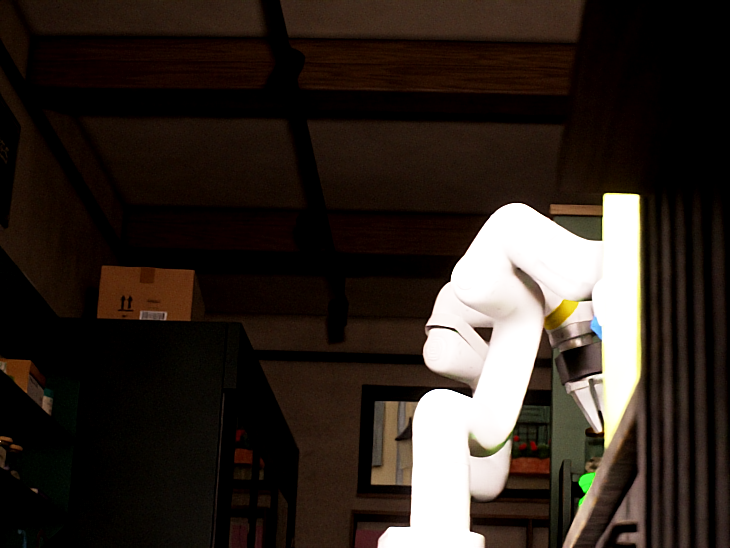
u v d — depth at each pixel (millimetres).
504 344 2283
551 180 6558
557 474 4186
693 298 898
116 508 5184
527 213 2179
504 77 5316
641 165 1020
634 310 1713
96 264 6555
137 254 7100
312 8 5198
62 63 5424
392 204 6913
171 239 7016
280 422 6561
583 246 2109
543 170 6457
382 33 5350
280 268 7835
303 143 5709
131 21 5337
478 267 2190
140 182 6790
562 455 4202
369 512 7941
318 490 8284
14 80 5218
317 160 6467
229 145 6354
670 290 1003
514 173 6504
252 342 8559
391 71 5345
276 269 7853
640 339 1144
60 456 5159
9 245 5281
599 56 872
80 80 5399
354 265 7739
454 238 6946
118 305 5561
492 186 6654
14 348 5031
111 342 5367
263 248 6979
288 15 5253
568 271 2086
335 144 6298
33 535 5080
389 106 5444
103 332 5380
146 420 5274
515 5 5111
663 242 1045
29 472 5148
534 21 5212
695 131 904
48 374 5251
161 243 7013
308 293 8209
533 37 5324
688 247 936
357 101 5416
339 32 5357
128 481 5211
